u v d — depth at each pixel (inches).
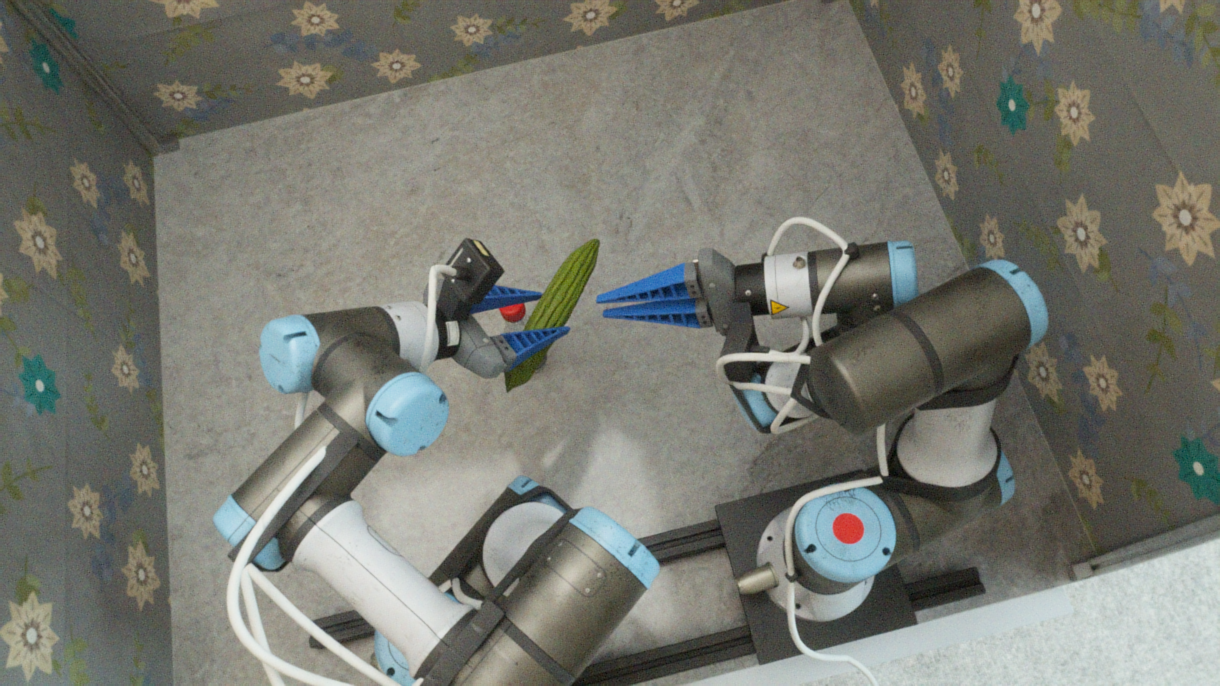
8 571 31.22
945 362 25.55
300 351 27.09
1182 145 28.80
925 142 47.36
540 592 23.98
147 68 46.55
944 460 30.97
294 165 50.80
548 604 23.74
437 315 31.40
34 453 34.22
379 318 29.49
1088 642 69.98
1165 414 32.93
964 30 40.61
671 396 44.21
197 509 43.30
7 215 36.16
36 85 40.73
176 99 48.98
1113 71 31.24
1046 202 37.36
